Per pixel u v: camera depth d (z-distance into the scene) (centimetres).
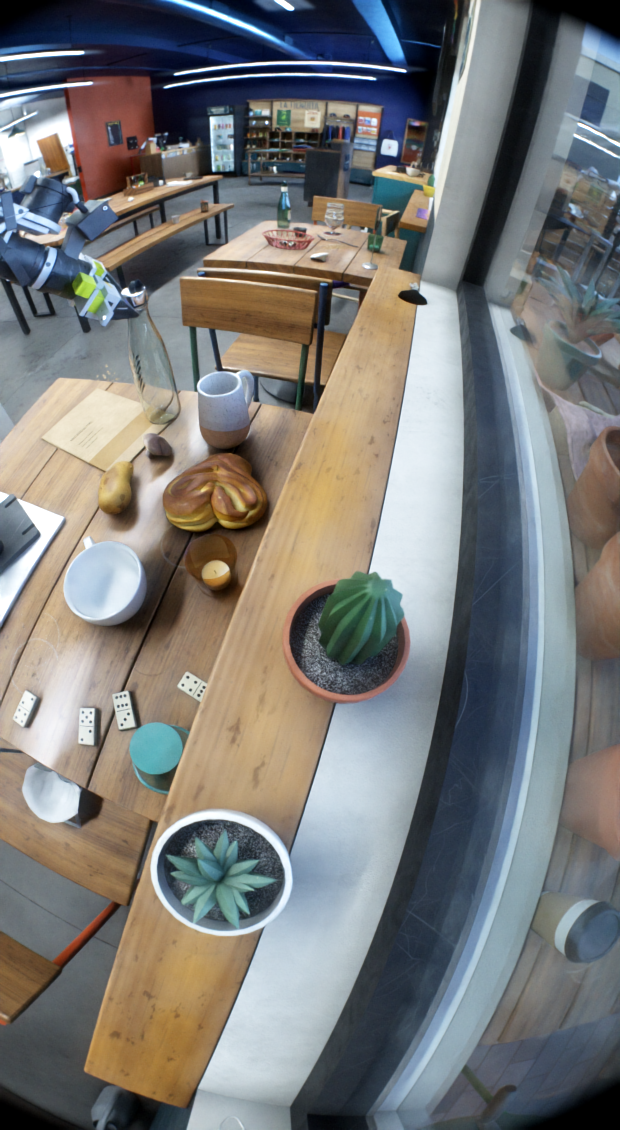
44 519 54.4
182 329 212.1
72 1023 51.6
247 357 122.6
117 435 63.7
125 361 195.1
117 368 191.8
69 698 43.1
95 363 195.3
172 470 60.5
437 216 57.6
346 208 148.1
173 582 51.4
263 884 17.2
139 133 497.7
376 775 28.1
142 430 64.3
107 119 396.3
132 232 351.2
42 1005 53.1
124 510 56.6
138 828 58.6
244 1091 11.5
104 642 47.0
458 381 52.5
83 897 79.8
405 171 187.7
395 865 24.4
